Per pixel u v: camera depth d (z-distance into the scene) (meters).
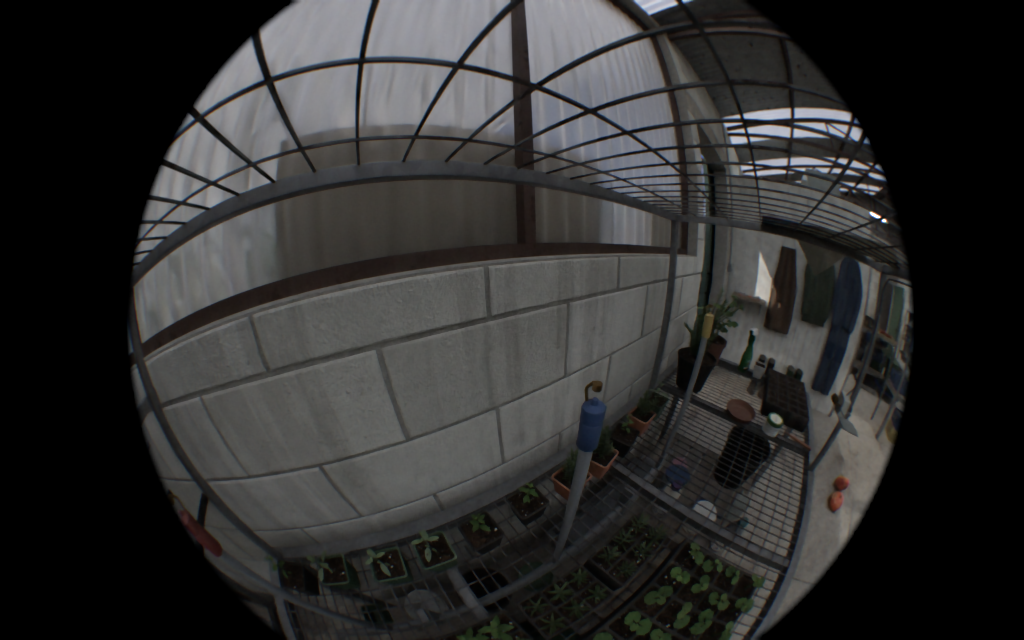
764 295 1.630
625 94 0.621
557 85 0.453
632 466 0.945
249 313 0.192
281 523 0.221
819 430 0.830
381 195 0.350
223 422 0.157
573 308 0.553
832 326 0.880
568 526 0.277
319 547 0.236
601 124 0.589
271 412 0.229
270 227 0.239
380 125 0.294
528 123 0.419
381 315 0.322
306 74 0.143
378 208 0.353
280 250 0.269
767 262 1.525
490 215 0.486
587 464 0.220
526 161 0.448
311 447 0.280
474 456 0.502
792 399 0.493
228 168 0.126
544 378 0.560
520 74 0.360
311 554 0.207
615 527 0.764
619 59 0.547
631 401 0.784
